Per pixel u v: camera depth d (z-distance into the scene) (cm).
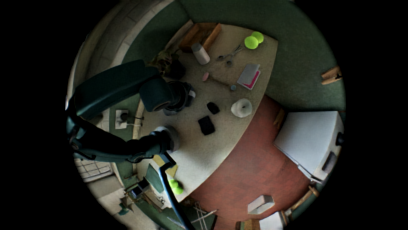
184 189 36.6
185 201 126.7
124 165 42.0
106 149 7.0
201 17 30.7
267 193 80.8
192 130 34.9
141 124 47.9
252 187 95.0
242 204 94.4
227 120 30.5
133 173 55.3
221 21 30.0
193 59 35.9
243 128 28.5
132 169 53.1
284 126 81.5
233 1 12.9
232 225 85.0
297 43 13.6
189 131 35.4
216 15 26.1
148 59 34.1
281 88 59.7
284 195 61.3
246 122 28.2
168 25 27.9
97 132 6.4
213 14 25.9
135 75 7.7
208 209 118.4
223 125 30.9
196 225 65.9
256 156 100.2
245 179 101.7
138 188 41.2
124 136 39.4
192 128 34.9
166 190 16.2
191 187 34.9
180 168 37.0
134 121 44.7
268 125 97.2
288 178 70.0
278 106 92.2
